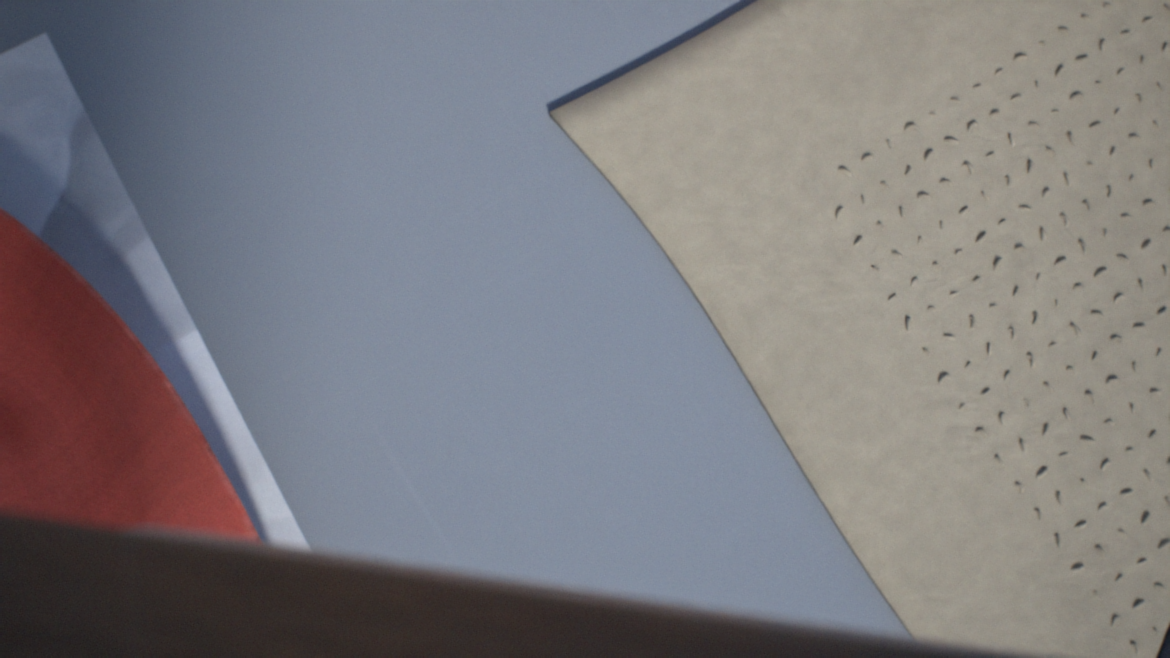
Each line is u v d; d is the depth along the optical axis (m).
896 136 0.545
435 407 0.529
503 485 0.527
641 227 0.539
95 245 0.529
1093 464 0.536
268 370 0.527
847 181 0.542
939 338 0.538
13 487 0.515
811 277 0.537
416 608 0.051
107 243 0.529
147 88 0.536
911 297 0.539
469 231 0.536
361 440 0.526
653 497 0.529
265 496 0.522
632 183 0.538
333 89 0.539
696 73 0.543
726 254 0.537
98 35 0.537
